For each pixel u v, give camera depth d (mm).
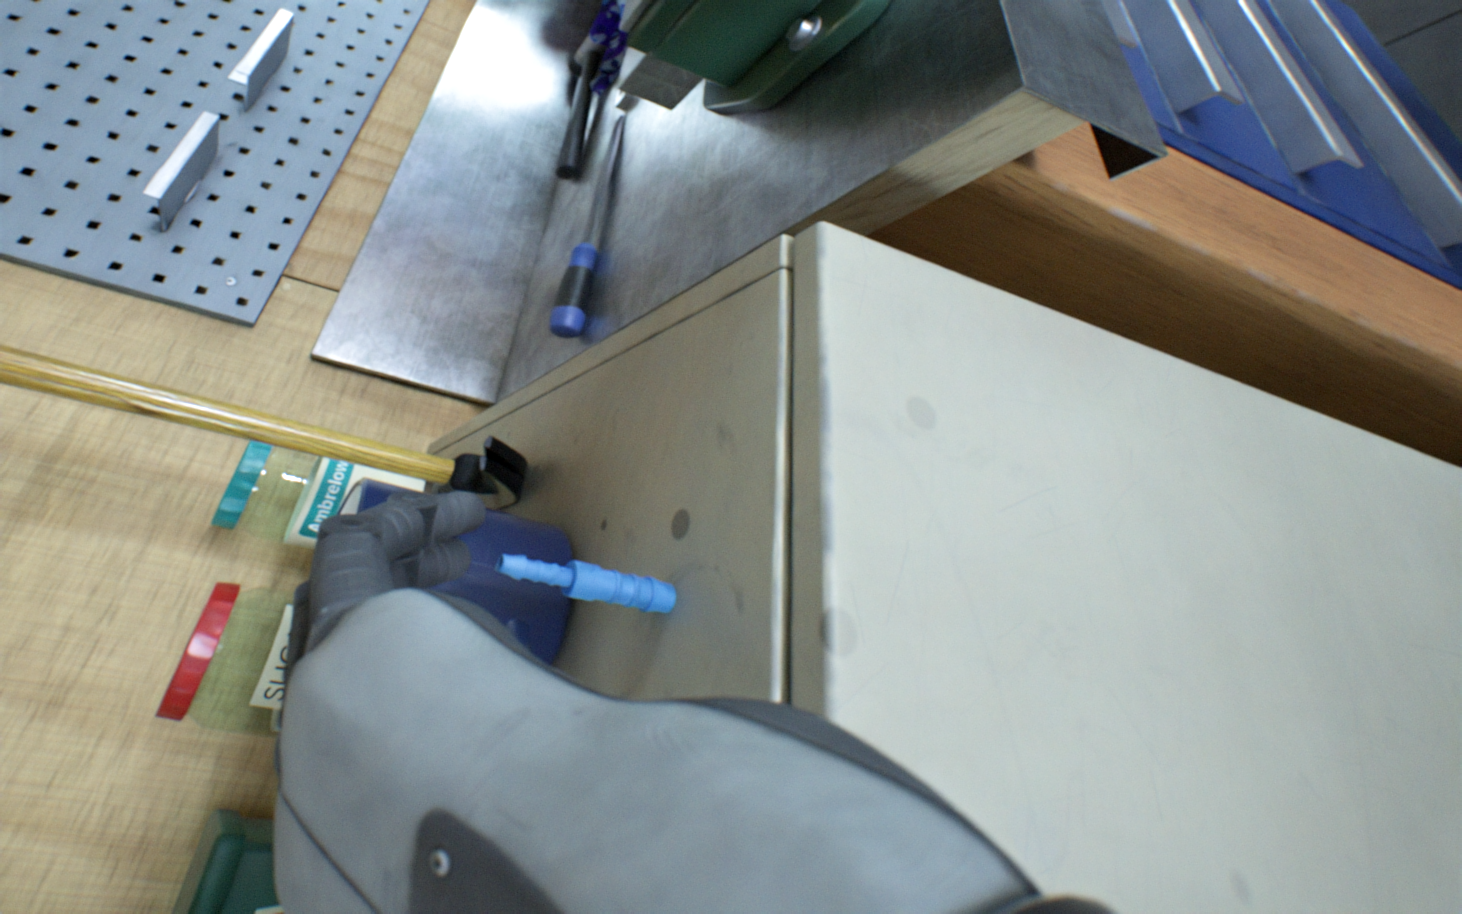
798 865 69
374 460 381
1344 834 200
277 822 116
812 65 395
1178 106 460
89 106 716
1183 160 401
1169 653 209
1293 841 192
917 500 201
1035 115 267
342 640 115
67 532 553
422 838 88
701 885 70
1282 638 232
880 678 169
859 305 233
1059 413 245
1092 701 190
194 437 620
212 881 372
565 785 84
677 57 446
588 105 884
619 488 294
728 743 82
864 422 208
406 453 388
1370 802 210
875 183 318
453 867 85
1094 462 239
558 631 278
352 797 99
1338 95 633
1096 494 232
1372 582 267
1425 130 703
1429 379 428
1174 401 276
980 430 226
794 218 355
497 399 720
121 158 702
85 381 343
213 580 574
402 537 177
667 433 278
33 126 684
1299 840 193
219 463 617
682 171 523
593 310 570
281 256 715
